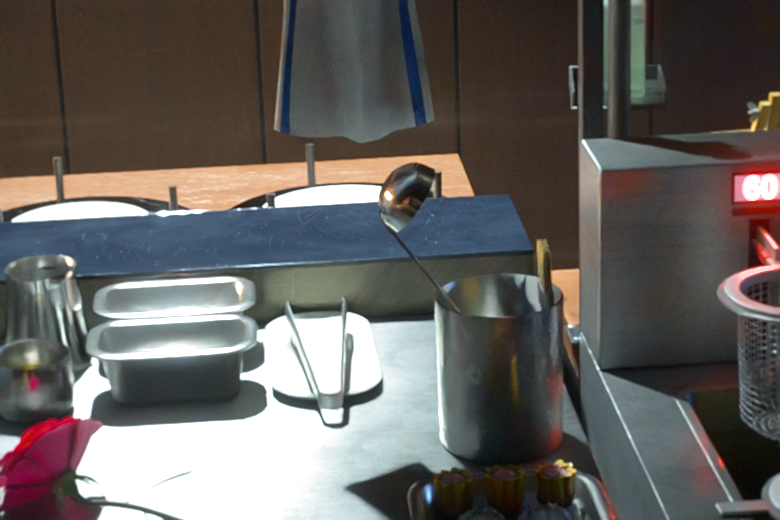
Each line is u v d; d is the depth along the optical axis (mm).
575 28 4173
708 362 2208
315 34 1927
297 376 2122
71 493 1815
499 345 1873
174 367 2057
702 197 2145
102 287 2262
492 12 4148
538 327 1878
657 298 2178
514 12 4152
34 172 4182
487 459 1915
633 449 2015
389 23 1931
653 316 2185
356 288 2286
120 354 2039
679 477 1944
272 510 1838
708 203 2147
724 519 1857
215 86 4153
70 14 4081
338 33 1931
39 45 4097
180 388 2069
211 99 4161
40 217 2810
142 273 2260
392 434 1988
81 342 2165
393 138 4219
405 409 2046
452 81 4189
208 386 2071
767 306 1965
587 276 2239
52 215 2819
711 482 1931
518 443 1908
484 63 4182
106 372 2067
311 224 2400
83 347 2169
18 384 2024
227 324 2129
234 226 2403
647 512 1959
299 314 2276
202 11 4101
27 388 2025
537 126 4235
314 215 2433
